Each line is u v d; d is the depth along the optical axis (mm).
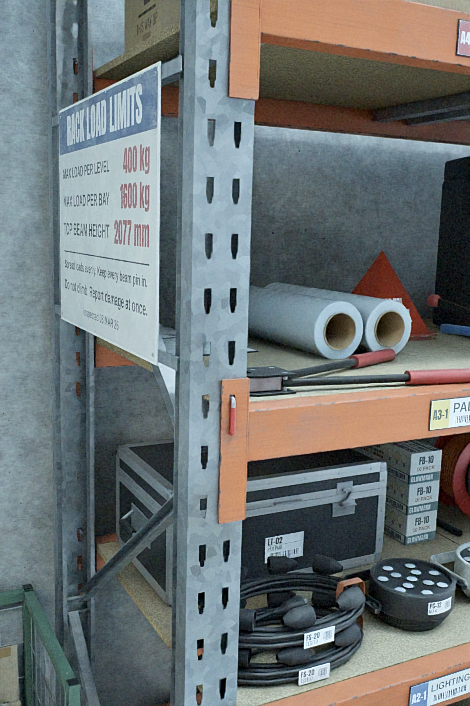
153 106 1114
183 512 1105
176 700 1172
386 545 1931
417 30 1136
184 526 1105
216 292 1054
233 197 1081
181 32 1038
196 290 1040
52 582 1992
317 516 1724
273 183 2097
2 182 1770
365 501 1782
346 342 1585
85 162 1447
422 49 1145
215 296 1054
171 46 1376
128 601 2104
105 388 1971
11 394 1861
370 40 1101
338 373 1413
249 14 1004
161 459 1760
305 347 1595
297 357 1574
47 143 1803
